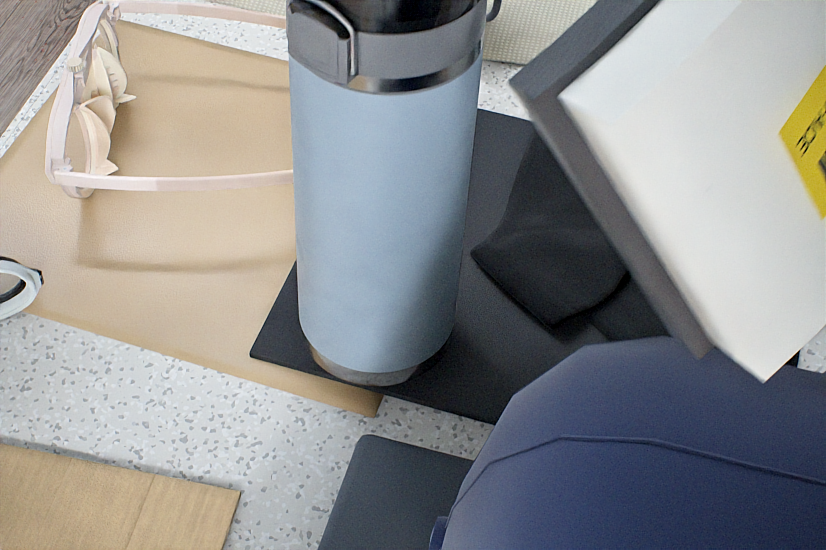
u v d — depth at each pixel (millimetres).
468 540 396
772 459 372
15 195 731
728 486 366
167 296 686
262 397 646
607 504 366
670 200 188
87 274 694
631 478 369
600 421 386
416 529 562
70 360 657
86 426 631
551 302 670
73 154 754
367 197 535
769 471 368
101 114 739
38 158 751
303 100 516
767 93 190
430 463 584
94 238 712
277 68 811
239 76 805
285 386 651
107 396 643
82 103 720
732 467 369
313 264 587
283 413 640
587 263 694
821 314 210
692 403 386
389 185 529
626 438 376
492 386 650
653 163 184
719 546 357
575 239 706
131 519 593
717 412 384
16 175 741
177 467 617
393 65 481
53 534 586
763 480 367
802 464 371
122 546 584
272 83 802
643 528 360
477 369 657
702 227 192
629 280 697
